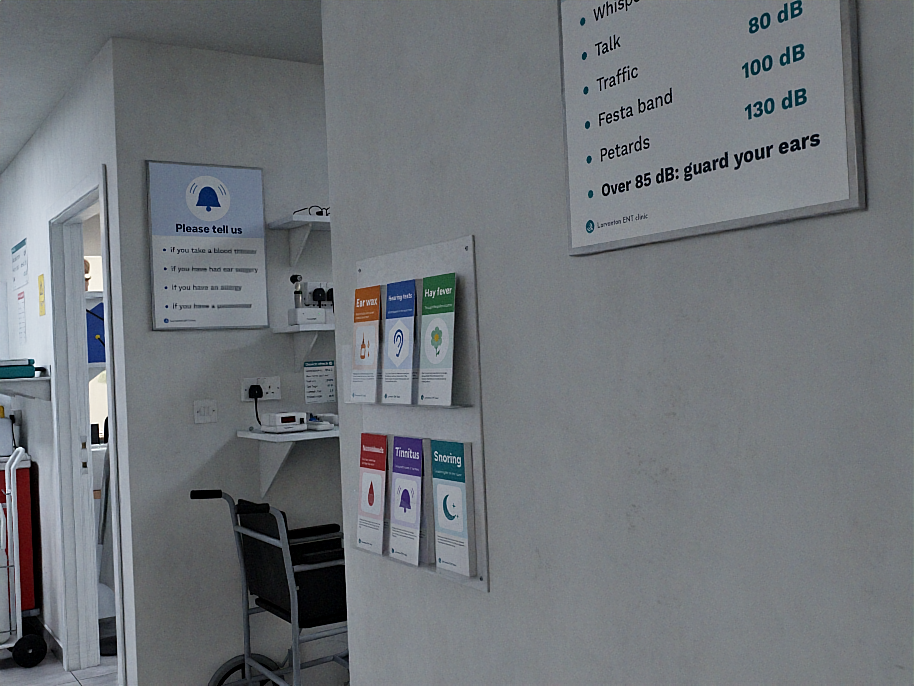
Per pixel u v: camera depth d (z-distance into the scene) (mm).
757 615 1059
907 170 896
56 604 4593
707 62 1078
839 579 971
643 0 1160
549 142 1340
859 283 941
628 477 1226
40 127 4561
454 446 1532
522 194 1396
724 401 1089
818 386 984
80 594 4395
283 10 3198
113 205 3425
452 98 1545
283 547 3067
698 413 1123
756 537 1057
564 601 1343
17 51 3491
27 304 5024
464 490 1511
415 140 1646
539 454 1381
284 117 3722
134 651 3369
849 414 955
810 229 987
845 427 959
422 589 1673
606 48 1217
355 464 1876
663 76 1136
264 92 3681
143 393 3395
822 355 979
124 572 3455
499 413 1462
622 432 1233
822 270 976
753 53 1024
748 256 1055
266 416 3358
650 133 1157
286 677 3650
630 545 1227
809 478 997
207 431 3516
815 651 997
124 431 3392
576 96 1269
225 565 3535
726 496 1091
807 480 999
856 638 956
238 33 3403
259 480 3618
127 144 3394
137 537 3367
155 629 3390
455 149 1542
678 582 1158
